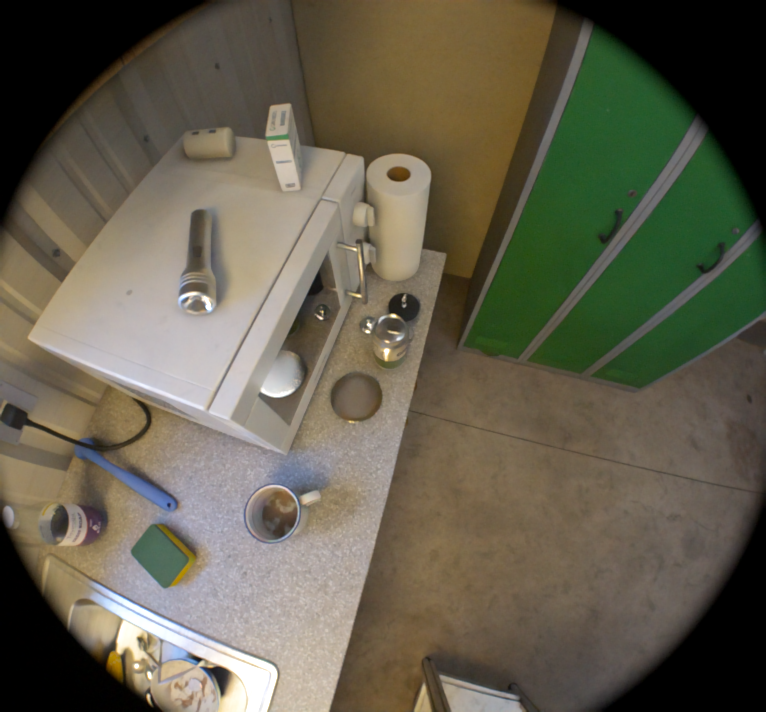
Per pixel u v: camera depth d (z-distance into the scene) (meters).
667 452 1.504
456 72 0.998
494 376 1.662
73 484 0.612
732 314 0.965
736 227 0.712
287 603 0.541
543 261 1.041
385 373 0.694
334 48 1.012
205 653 0.506
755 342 1.667
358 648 1.242
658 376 1.411
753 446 1.492
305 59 1.063
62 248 0.540
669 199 0.732
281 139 0.440
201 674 0.618
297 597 0.545
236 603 0.540
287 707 0.478
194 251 0.430
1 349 0.453
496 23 0.835
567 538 1.381
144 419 0.663
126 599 0.534
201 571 0.559
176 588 0.547
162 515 0.594
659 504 1.416
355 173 0.541
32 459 0.544
